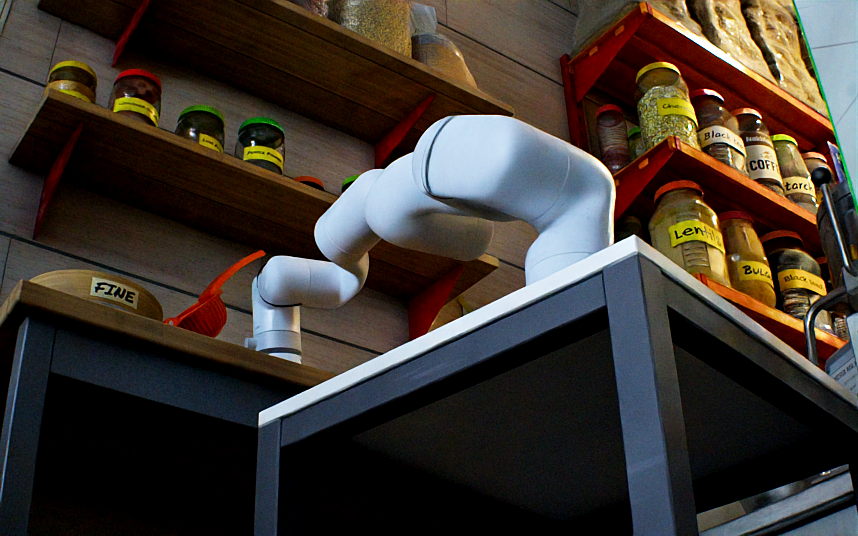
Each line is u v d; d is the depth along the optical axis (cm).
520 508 122.5
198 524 170.2
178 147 176.3
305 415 97.6
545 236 111.9
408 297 218.9
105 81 198.5
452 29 272.8
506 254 245.6
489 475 113.4
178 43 206.1
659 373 73.1
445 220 141.5
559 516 125.3
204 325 139.6
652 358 73.3
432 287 214.4
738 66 291.0
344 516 172.1
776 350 91.7
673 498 68.1
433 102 223.6
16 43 189.5
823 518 142.7
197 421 140.2
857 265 148.1
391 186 138.5
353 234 154.1
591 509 123.7
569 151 114.7
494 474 113.2
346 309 209.7
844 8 70.7
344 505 167.8
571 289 81.1
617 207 260.9
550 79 289.6
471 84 233.2
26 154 176.0
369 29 220.7
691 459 111.9
